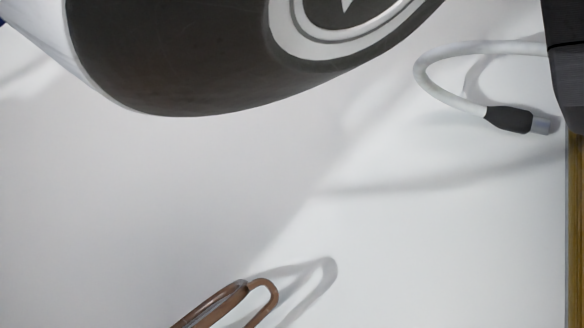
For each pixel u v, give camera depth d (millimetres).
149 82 217
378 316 568
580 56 359
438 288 571
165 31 205
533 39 602
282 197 583
